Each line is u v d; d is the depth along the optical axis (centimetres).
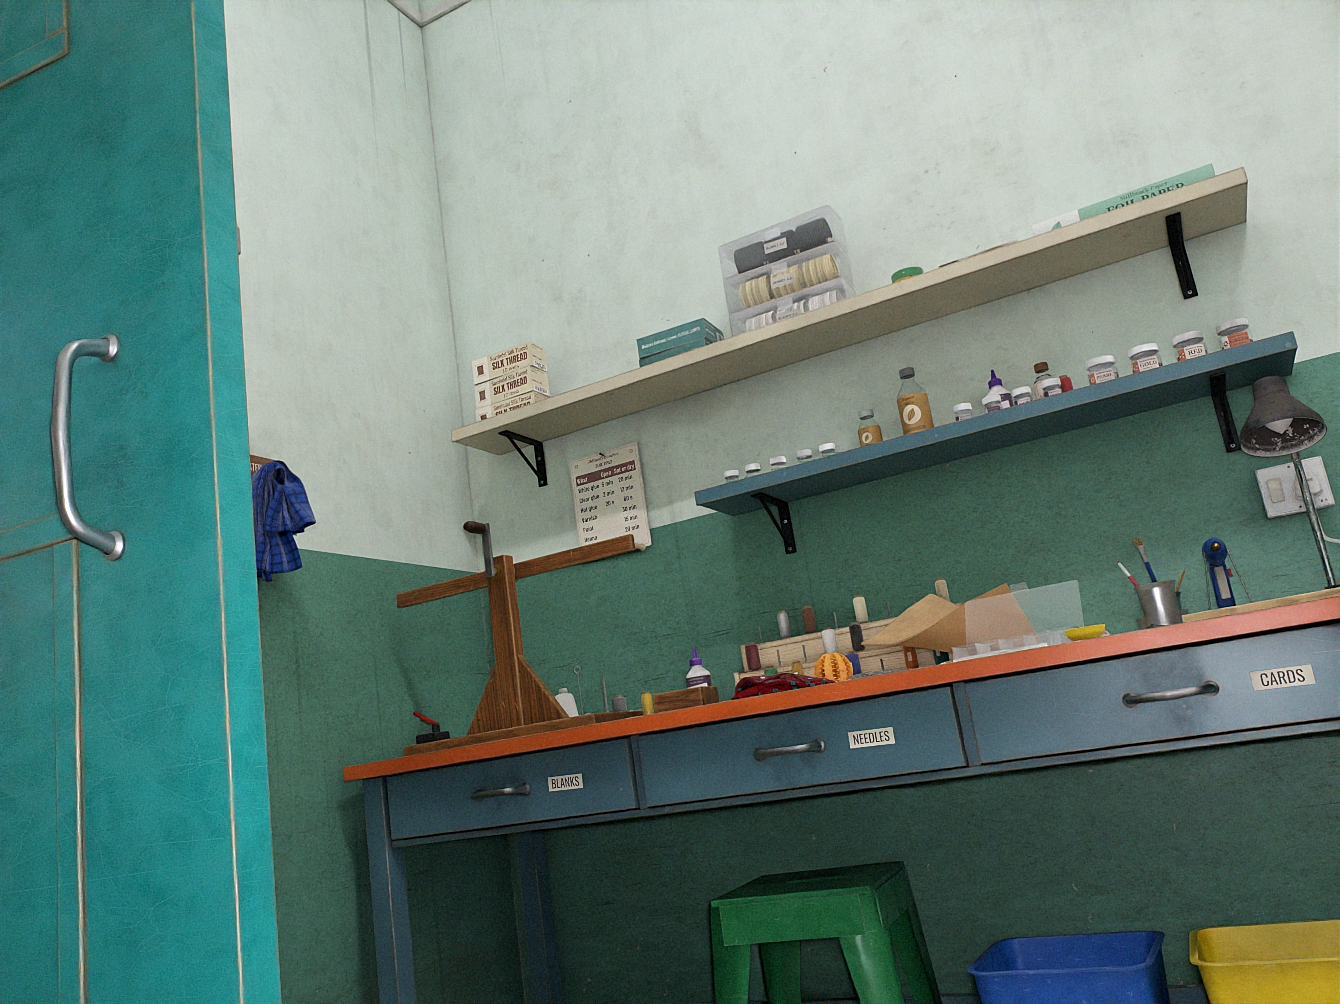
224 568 71.4
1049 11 218.5
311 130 248.8
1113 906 190.4
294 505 198.9
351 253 251.2
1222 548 171.2
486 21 290.8
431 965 220.0
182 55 80.6
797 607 225.9
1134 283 203.4
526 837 241.3
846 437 226.1
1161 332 200.0
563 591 253.7
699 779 173.1
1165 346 199.3
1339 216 189.0
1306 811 179.0
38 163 85.2
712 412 241.8
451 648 249.6
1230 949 159.4
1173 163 203.2
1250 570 187.8
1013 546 207.1
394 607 235.6
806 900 168.7
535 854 240.0
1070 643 147.2
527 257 272.8
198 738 69.5
